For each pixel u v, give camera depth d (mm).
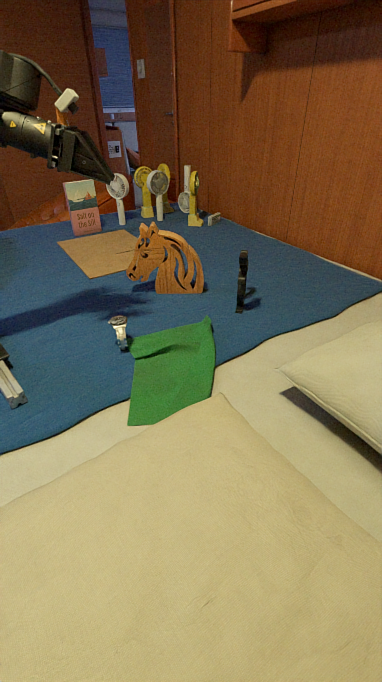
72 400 640
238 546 303
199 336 807
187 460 386
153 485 361
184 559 292
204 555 294
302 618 269
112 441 570
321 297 962
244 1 1052
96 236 1425
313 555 308
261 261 1187
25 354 762
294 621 266
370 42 944
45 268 1163
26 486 504
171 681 233
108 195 2031
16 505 361
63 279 1087
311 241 1330
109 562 292
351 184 1120
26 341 804
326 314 884
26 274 1124
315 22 1053
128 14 1899
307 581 290
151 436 438
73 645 245
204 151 1714
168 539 309
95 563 292
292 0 925
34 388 669
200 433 429
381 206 1061
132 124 4871
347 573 301
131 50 1989
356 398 514
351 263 1212
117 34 4524
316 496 375
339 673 249
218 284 1041
